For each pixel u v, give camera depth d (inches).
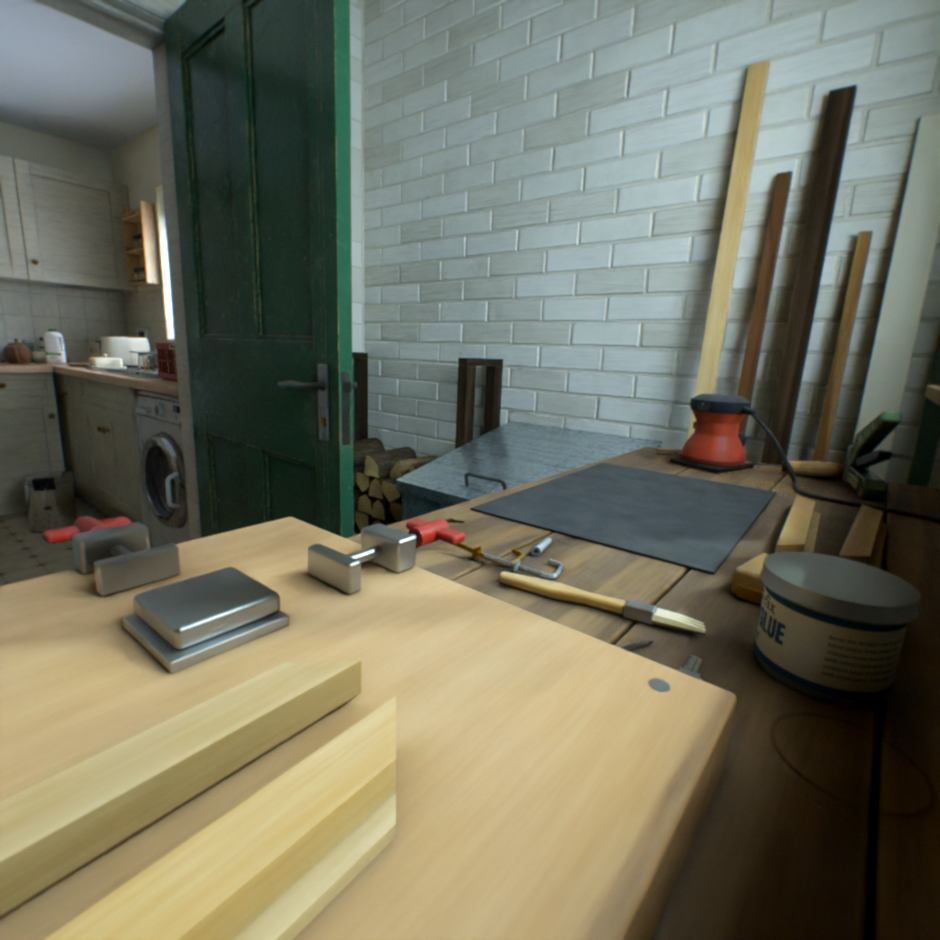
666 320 57.00
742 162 48.73
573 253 62.48
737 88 49.58
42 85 107.84
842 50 44.38
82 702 8.32
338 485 48.34
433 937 5.19
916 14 41.22
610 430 62.73
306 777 6.10
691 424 52.33
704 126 51.96
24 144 130.92
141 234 133.59
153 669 9.24
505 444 61.93
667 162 54.42
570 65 59.41
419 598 12.35
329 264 44.65
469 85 68.26
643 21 53.93
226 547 14.93
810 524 23.94
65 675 8.97
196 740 6.59
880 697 11.47
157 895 4.72
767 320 50.96
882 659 11.18
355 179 82.14
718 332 50.50
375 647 10.23
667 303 56.49
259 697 7.45
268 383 54.29
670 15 52.27
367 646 10.26
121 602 11.55
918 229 41.72
